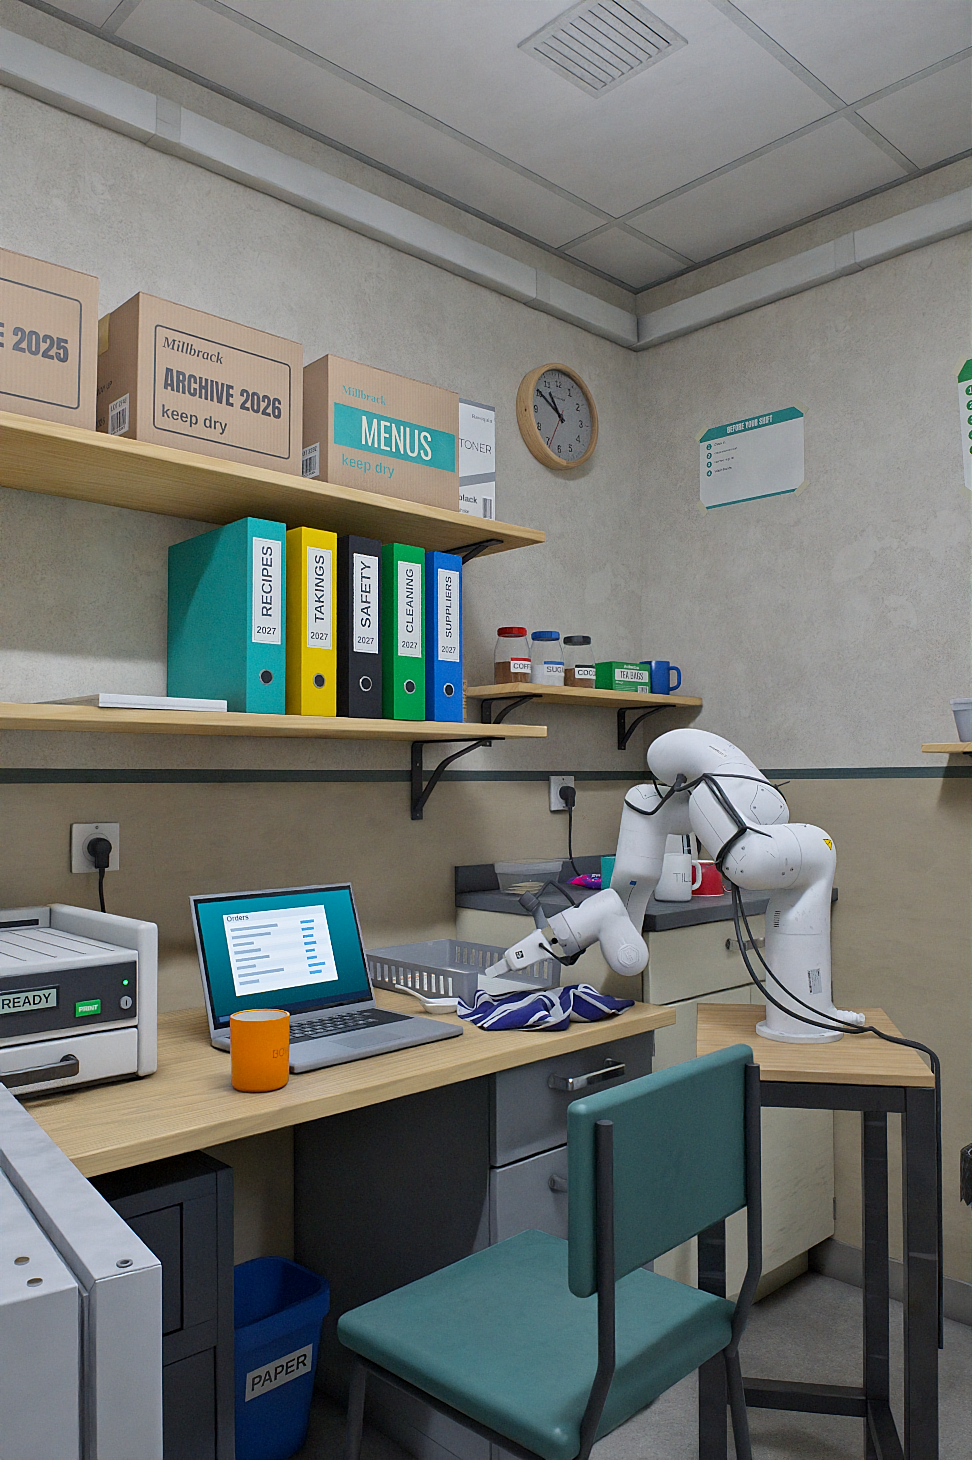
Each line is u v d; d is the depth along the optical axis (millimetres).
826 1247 2418
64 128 1829
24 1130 887
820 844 1560
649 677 2664
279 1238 2031
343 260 2238
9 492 1743
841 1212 2400
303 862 2108
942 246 2297
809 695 2505
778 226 2566
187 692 1839
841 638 2449
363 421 1890
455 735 2040
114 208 1888
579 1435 1076
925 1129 1346
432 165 2305
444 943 2318
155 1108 1325
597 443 2786
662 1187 1162
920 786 2302
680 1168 1189
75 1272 655
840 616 2453
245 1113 1305
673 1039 2018
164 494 1790
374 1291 1862
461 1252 1701
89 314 1543
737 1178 1275
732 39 1903
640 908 1949
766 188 2397
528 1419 1091
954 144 2220
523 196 2432
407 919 2282
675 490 2810
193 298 1991
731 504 2679
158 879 1896
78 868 1786
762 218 2529
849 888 2415
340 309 2228
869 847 2383
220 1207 1433
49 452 1554
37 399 1487
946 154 2257
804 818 2505
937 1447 1323
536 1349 1223
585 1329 1268
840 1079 1371
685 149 2247
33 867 1745
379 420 1914
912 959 2302
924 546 2311
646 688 2655
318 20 1850
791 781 2533
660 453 2850
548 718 2612
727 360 2701
